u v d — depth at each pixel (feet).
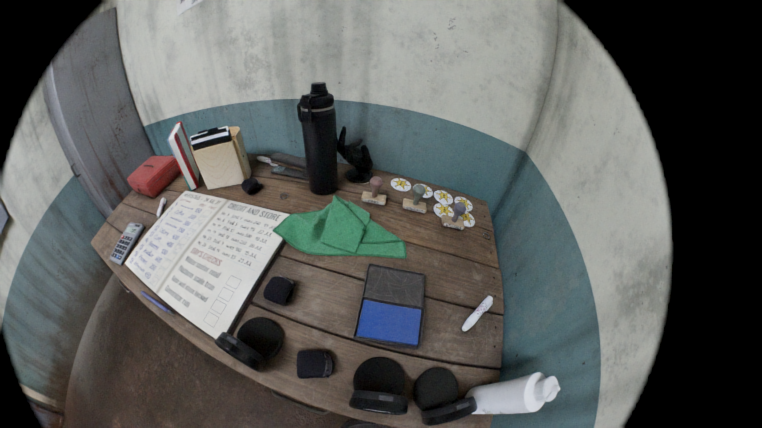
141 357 2.936
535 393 0.397
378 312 1.113
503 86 0.922
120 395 2.262
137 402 2.307
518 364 0.887
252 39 1.193
